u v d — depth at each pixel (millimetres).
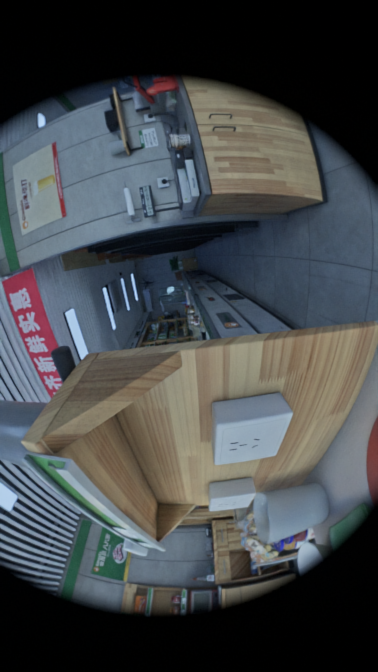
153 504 325
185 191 965
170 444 245
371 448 142
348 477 176
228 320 1850
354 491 152
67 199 1304
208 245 5042
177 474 287
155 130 989
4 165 1076
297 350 167
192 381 193
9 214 1346
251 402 187
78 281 3269
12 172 1130
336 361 168
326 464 243
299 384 186
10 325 1753
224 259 3656
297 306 1418
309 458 260
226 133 602
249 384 190
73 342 2910
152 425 229
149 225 1396
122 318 6322
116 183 1239
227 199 877
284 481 302
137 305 8655
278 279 1675
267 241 1706
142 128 982
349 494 160
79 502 136
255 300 2418
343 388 184
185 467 274
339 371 173
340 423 215
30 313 1672
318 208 823
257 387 191
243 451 190
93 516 150
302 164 606
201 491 320
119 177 1213
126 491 212
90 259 2987
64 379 178
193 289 3486
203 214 1265
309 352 167
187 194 973
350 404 196
